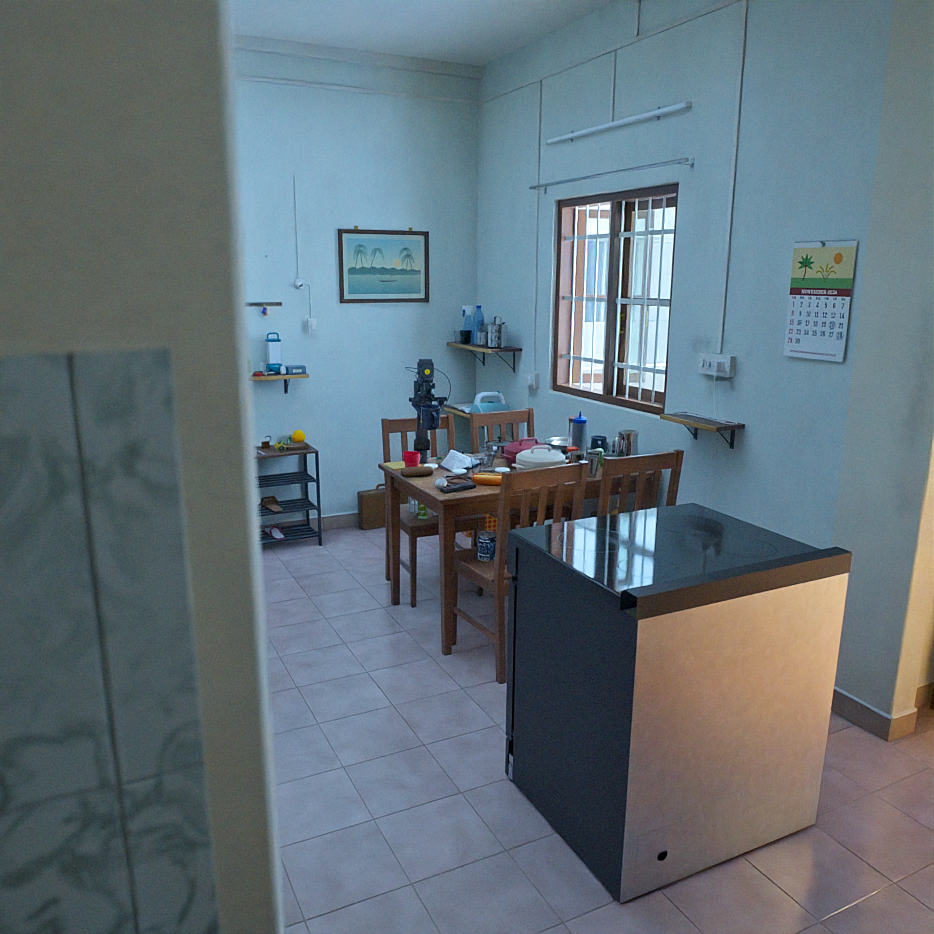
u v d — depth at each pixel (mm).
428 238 5223
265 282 4840
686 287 3644
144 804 551
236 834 592
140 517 508
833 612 2274
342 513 5388
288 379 5032
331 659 3551
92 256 467
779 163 3105
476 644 3705
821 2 2858
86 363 475
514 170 4883
